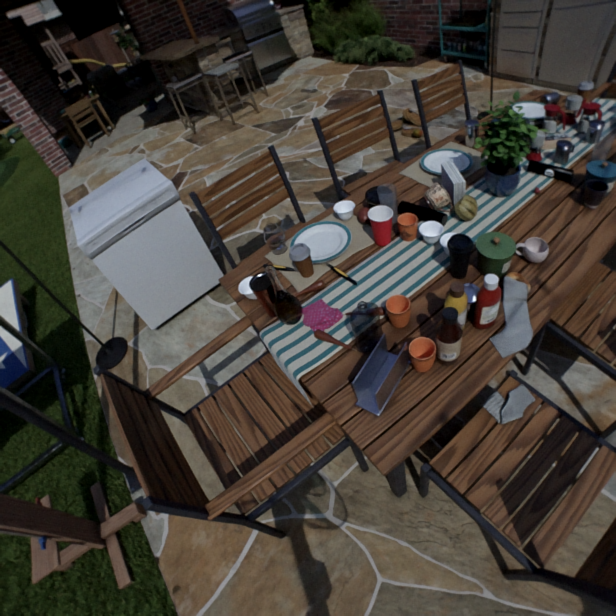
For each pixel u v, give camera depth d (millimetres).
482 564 1224
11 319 2835
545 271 1129
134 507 1658
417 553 1323
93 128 7423
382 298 1238
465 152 1635
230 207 1869
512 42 3442
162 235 2122
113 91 9386
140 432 1072
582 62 3037
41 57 6694
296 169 3422
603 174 1196
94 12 9086
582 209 1262
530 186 1407
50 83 6874
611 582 621
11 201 5809
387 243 1387
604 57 2906
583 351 1228
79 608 1442
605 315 1269
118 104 8380
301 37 6017
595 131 1448
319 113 4205
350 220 1535
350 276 1337
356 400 1037
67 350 2664
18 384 2537
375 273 1316
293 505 1583
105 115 6439
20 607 1512
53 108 7170
